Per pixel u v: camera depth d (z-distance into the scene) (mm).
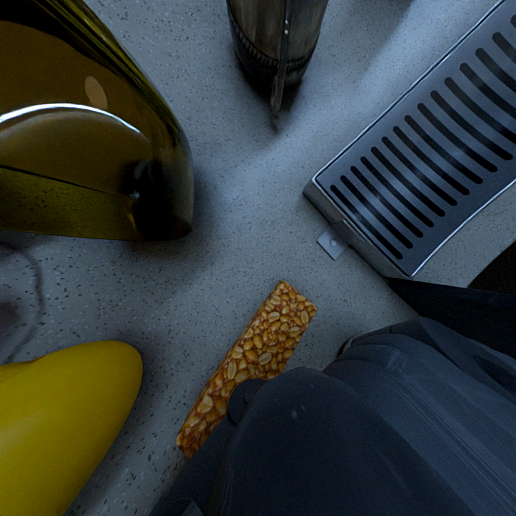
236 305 119
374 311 140
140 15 138
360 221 124
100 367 75
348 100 169
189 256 118
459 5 197
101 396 72
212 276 119
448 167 145
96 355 78
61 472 65
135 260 112
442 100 152
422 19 190
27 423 62
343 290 138
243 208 132
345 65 172
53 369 71
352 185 128
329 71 168
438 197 139
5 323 100
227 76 147
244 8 118
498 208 177
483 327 113
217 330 115
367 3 182
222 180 132
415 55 186
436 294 116
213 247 123
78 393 69
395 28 185
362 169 132
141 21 138
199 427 95
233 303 119
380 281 146
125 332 106
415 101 148
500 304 97
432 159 144
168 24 142
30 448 61
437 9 194
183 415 106
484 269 165
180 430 95
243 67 144
